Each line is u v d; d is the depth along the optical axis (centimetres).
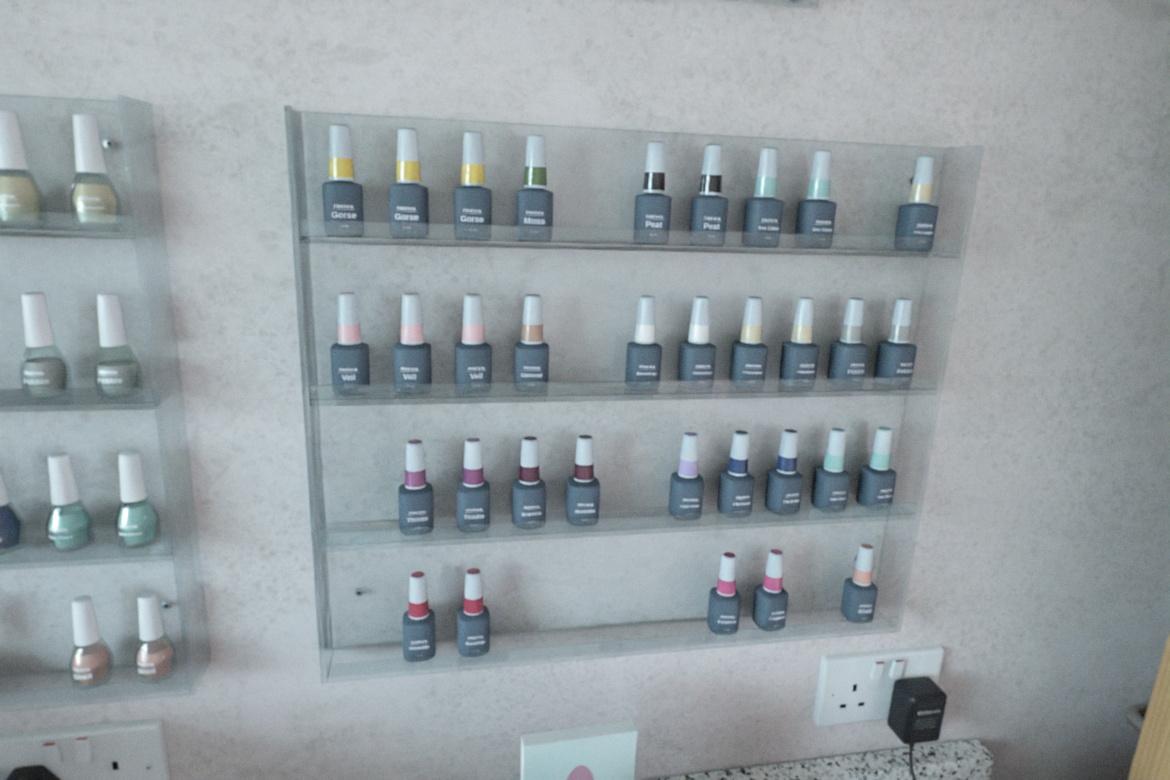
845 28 62.2
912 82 64.6
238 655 66.5
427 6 55.7
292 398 61.4
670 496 68.2
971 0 63.7
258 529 63.8
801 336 65.4
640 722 77.2
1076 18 66.0
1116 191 71.5
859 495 72.3
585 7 57.8
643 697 76.4
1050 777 91.7
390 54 56.0
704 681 77.4
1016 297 72.5
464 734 73.4
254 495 62.9
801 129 63.8
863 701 81.2
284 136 56.1
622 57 59.4
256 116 55.4
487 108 58.4
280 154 56.4
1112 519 82.5
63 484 56.6
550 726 75.1
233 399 60.5
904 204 65.6
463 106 58.0
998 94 66.5
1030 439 77.4
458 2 56.0
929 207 63.8
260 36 54.1
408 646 65.3
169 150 54.9
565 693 74.4
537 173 57.2
